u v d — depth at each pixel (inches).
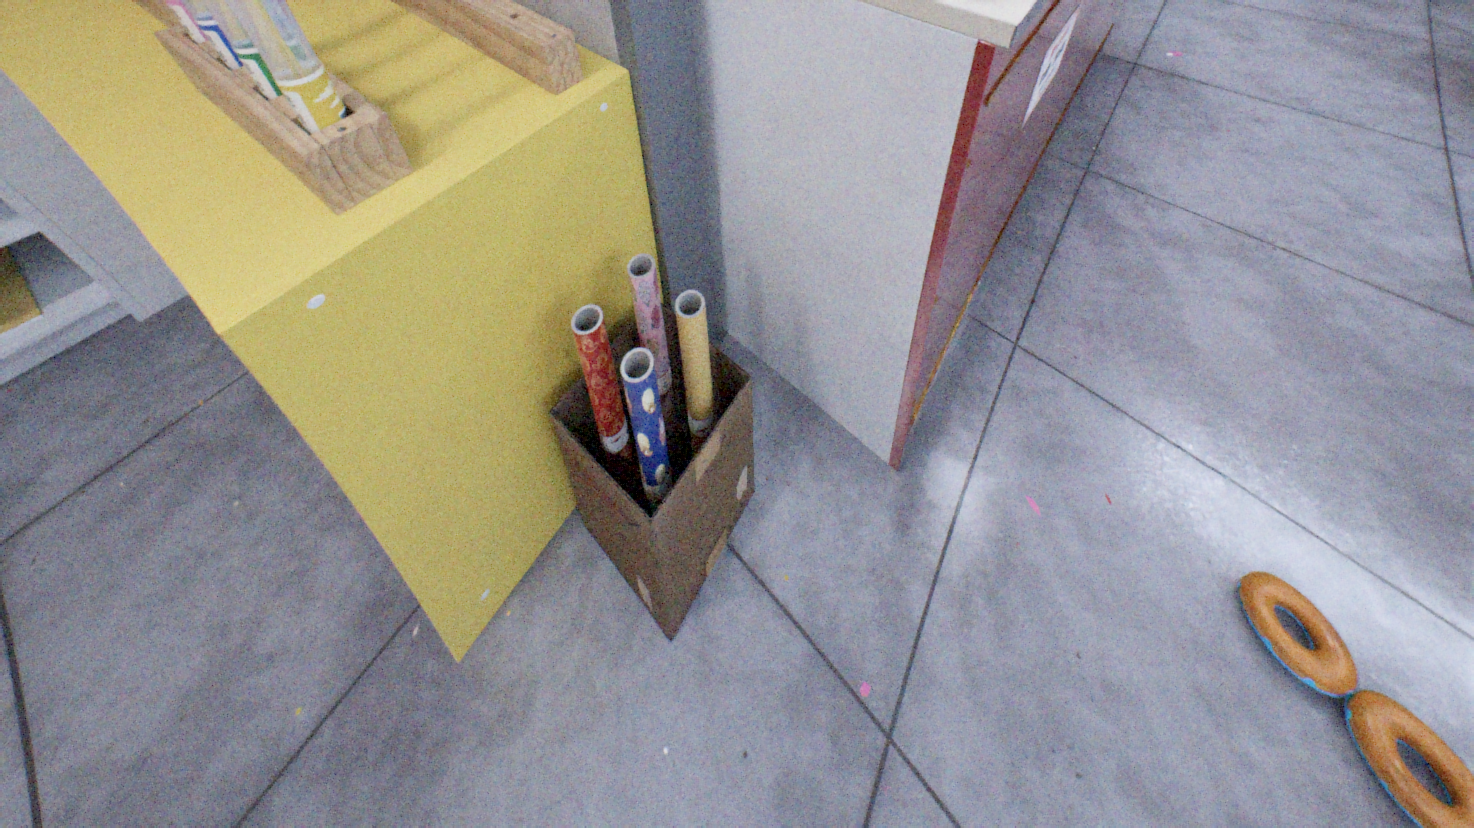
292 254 22.57
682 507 32.08
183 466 46.05
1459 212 61.66
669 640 36.97
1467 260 57.62
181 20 27.98
